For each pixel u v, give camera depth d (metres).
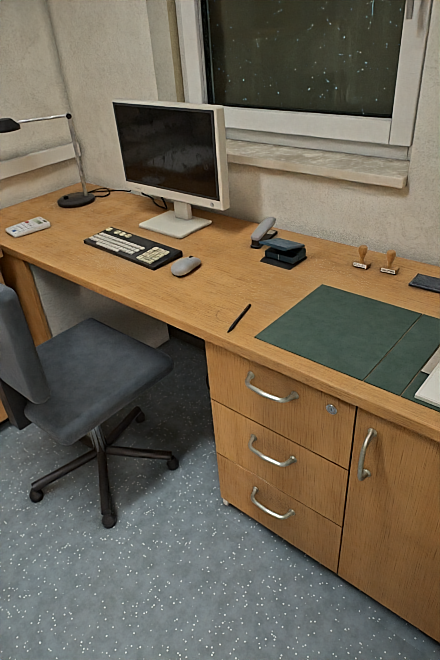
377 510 1.145
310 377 1.055
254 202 1.807
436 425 0.908
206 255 1.591
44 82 2.128
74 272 1.554
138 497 1.731
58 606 1.431
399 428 0.985
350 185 1.527
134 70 1.889
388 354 1.090
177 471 1.815
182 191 1.704
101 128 2.176
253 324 1.233
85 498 1.743
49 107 2.181
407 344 1.116
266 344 1.158
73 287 1.977
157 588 1.455
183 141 1.593
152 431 1.996
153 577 1.484
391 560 1.198
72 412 1.409
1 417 2.008
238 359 1.223
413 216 1.443
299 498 1.333
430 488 1.005
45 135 2.208
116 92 2.009
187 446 1.915
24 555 1.574
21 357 1.192
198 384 2.222
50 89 2.158
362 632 1.316
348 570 1.341
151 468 1.836
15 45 1.991
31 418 1.441
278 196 1.724
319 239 1.633
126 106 1.689
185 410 2.086
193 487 1.750
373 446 1.056
